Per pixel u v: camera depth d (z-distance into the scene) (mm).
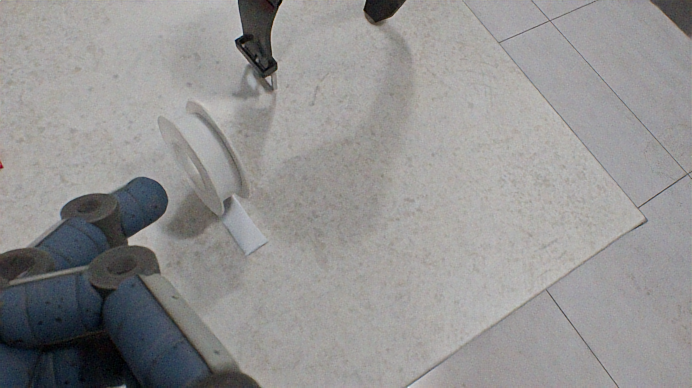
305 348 219
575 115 1474
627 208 279
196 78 267
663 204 1392
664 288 1281
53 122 243
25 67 253
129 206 181
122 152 243
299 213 245
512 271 251
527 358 1145
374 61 292
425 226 253
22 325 123
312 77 280
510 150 282
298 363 216
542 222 266
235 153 203
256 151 255
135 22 276
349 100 278
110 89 256
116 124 248
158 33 275
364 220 249
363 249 243
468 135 282
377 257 242
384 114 278
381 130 273
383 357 223
